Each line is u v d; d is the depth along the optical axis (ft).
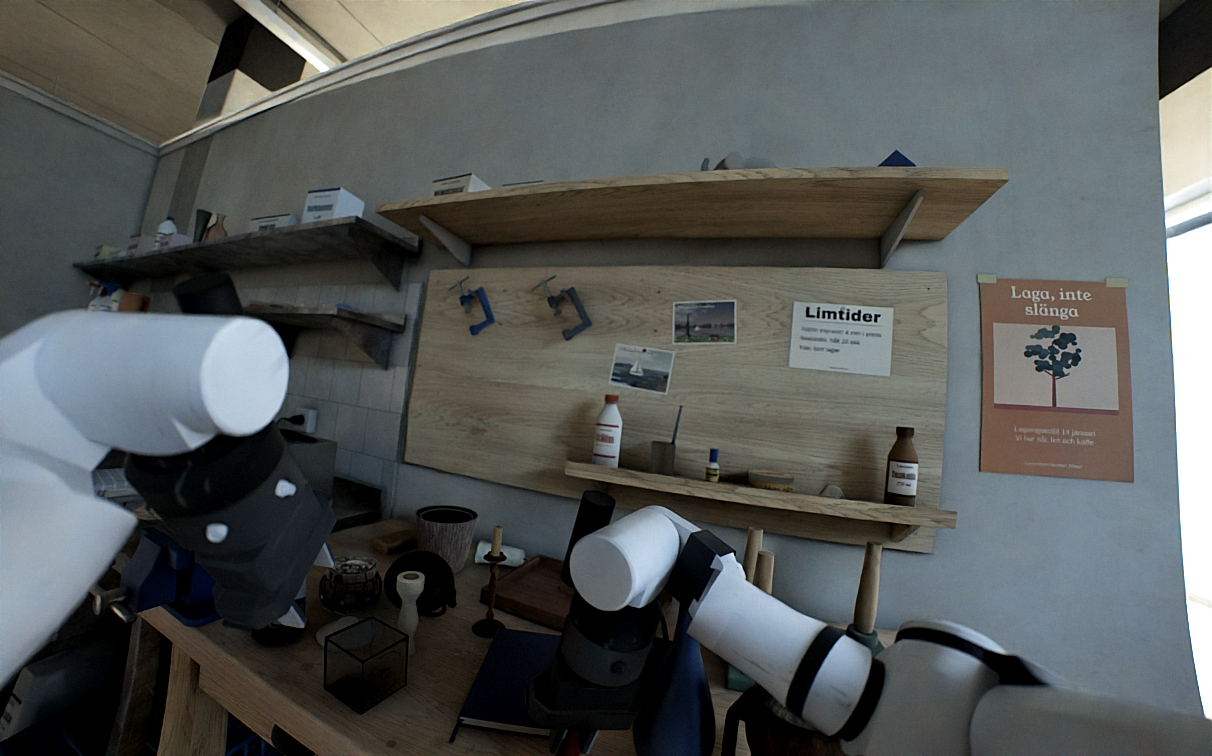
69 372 0.518
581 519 1.270
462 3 6.701
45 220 5.868
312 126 5.217
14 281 5.639
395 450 3.905
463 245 3.806
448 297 3.875
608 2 3.800
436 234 3.446
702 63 3.400
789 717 1.046
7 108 5.524
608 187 2.586
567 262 3.573
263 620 0.829
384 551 2.943
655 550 1.120
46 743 2.805
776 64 3.181
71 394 0.526
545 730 1.441
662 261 3.296
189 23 7.001
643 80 3.567
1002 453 2.363
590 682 1.148
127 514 0.490
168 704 1.886
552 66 3.928
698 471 2.948
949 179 1.950
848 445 2.648
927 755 0.620
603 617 1.110
